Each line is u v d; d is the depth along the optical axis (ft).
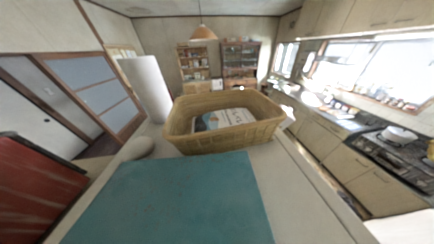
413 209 2.641
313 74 6.951
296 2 6.142
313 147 5.569
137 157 0.793
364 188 3.617
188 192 0.445
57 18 3.603
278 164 0.788
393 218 2.669
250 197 0.422
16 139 0.633
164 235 0.337
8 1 2.663
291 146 0.924
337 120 4.425
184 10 6.850
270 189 0.650
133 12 6.588
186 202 0.414
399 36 3.171
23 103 4.648
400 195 2.837
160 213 0.386
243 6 6.618
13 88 4.432
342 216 0.523
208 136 0.670
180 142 0.641
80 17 4.325
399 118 3.589
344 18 3.965
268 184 0.675
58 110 5.747
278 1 5.982
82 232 0.344
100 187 0.685
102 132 8.002
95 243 0.323
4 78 4.213
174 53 9.251
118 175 0.513
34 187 0.669
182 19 7.954
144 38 8.256
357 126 4.040
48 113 5.371
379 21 3.139
